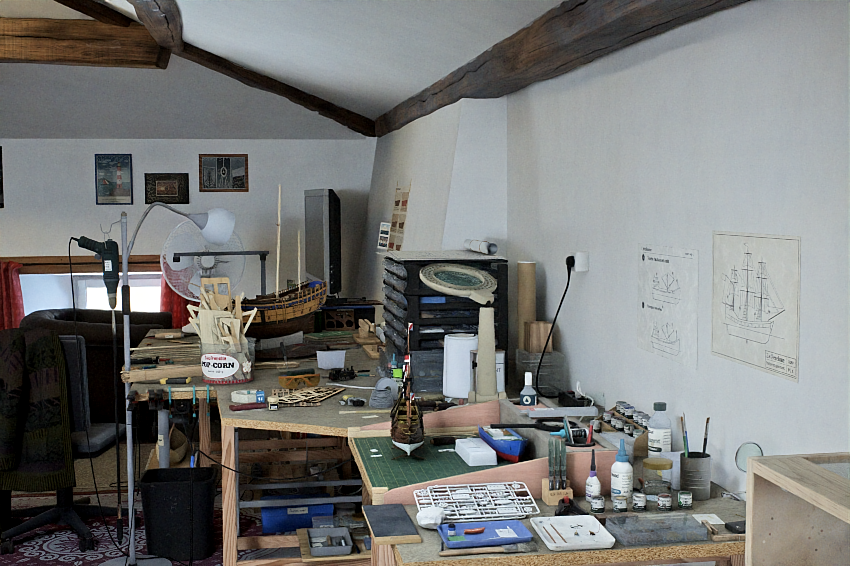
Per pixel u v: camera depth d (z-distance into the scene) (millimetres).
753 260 2379
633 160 3109
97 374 6418
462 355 3631
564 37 3021
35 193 7236
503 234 4635
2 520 4559
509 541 2096
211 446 5663
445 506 2291
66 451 4356
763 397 2347
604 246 3376
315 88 6633
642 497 2316
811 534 1043
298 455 5466
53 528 4795
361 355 4671
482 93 4403
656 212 2941
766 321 2324
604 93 3350
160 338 5231
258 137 7424
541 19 3244
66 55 5781
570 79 3697
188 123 7147
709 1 2349
